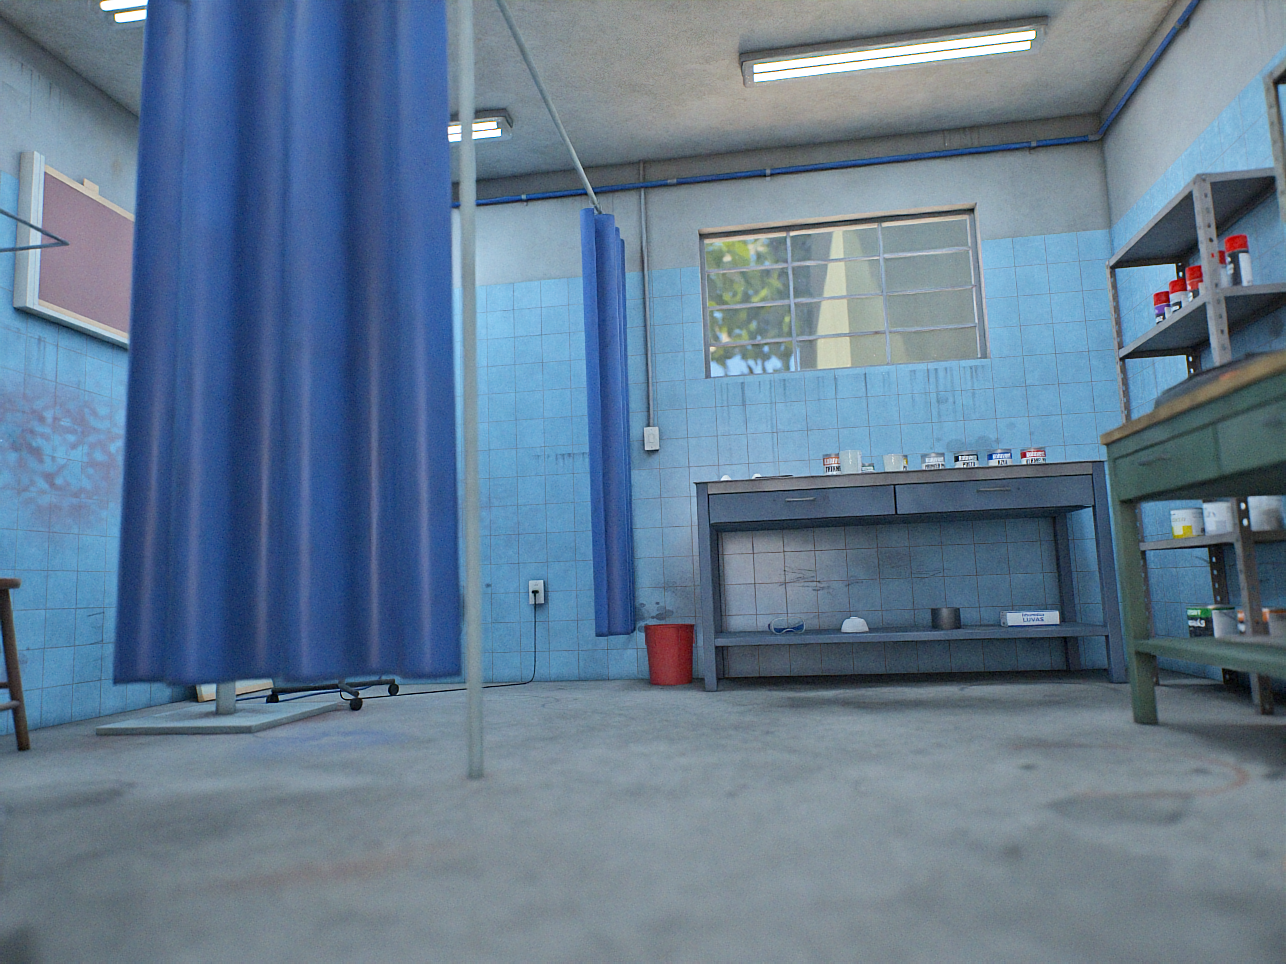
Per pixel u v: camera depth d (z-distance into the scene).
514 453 4.615
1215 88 3.264
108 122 3.895
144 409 2.442
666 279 4.600
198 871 1.468
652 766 2.201
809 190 4.539
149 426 2.444
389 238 2.428
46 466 3.458
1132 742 2.281
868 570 4.277
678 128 4.365
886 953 1.043
